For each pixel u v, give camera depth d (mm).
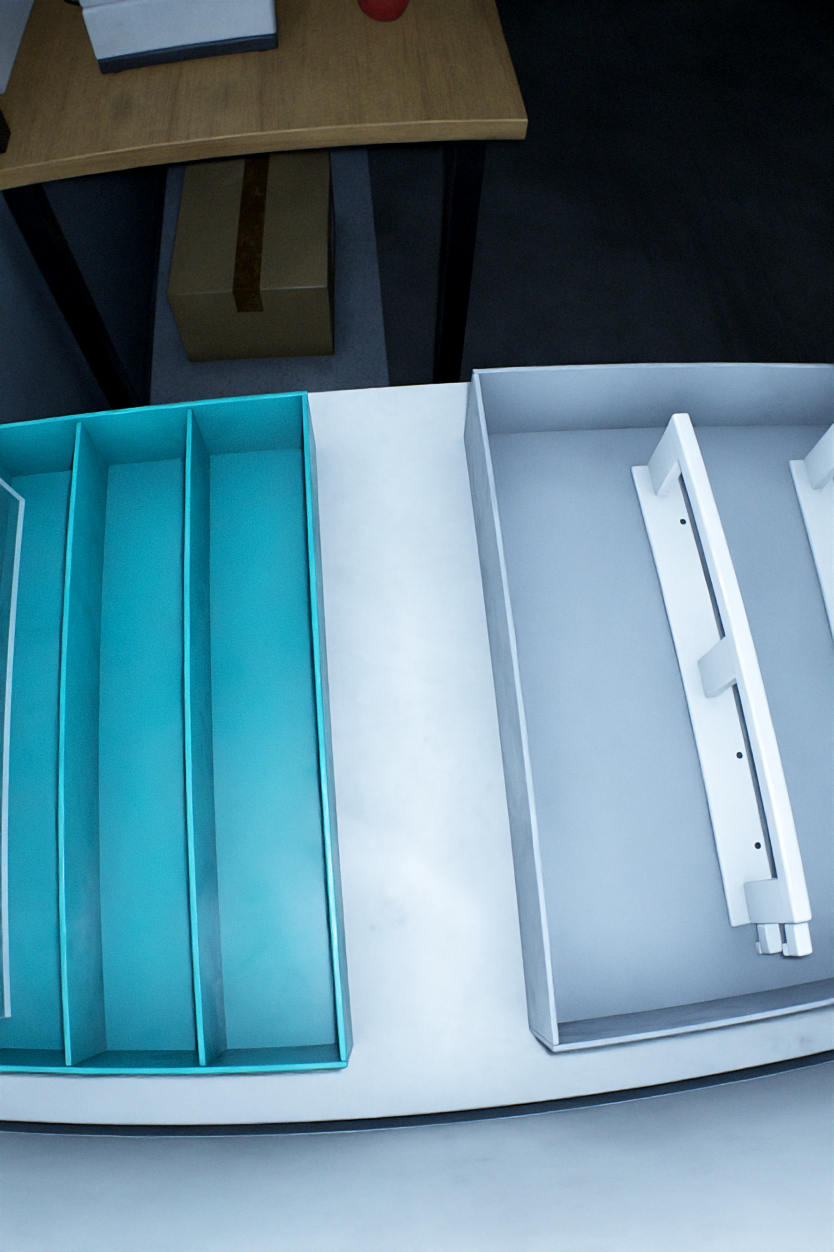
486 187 2021
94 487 477
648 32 2260
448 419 520
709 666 447
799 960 417
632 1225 237
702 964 418
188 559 430
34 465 495
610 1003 413
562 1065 407
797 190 2047
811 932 422
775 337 1884
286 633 474
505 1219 258
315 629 416
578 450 509
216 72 935
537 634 474
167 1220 271
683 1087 409
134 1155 359
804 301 1921
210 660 468
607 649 471
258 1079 405
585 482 503
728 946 421
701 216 2002
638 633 474
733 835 435
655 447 510
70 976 372
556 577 484
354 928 429
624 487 502
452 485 506
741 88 2183
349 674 471
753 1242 206
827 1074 379
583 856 436
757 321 1897
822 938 420
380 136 917
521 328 1879
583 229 1978
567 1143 341
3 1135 386
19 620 477
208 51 925
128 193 1700
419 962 424
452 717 463
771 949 397
